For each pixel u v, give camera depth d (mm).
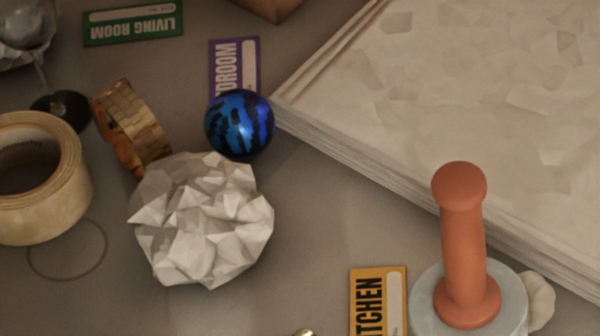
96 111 1317
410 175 1310
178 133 1390
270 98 1365
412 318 1117
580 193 1291
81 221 1337
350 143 1332
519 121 1338
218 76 1425
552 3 1418
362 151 1330
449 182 1011
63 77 1434
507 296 1125
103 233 1329
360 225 1324
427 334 1108
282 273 1298
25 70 1441
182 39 1456
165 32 1460
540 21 1406
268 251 1311
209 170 1268
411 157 1320
